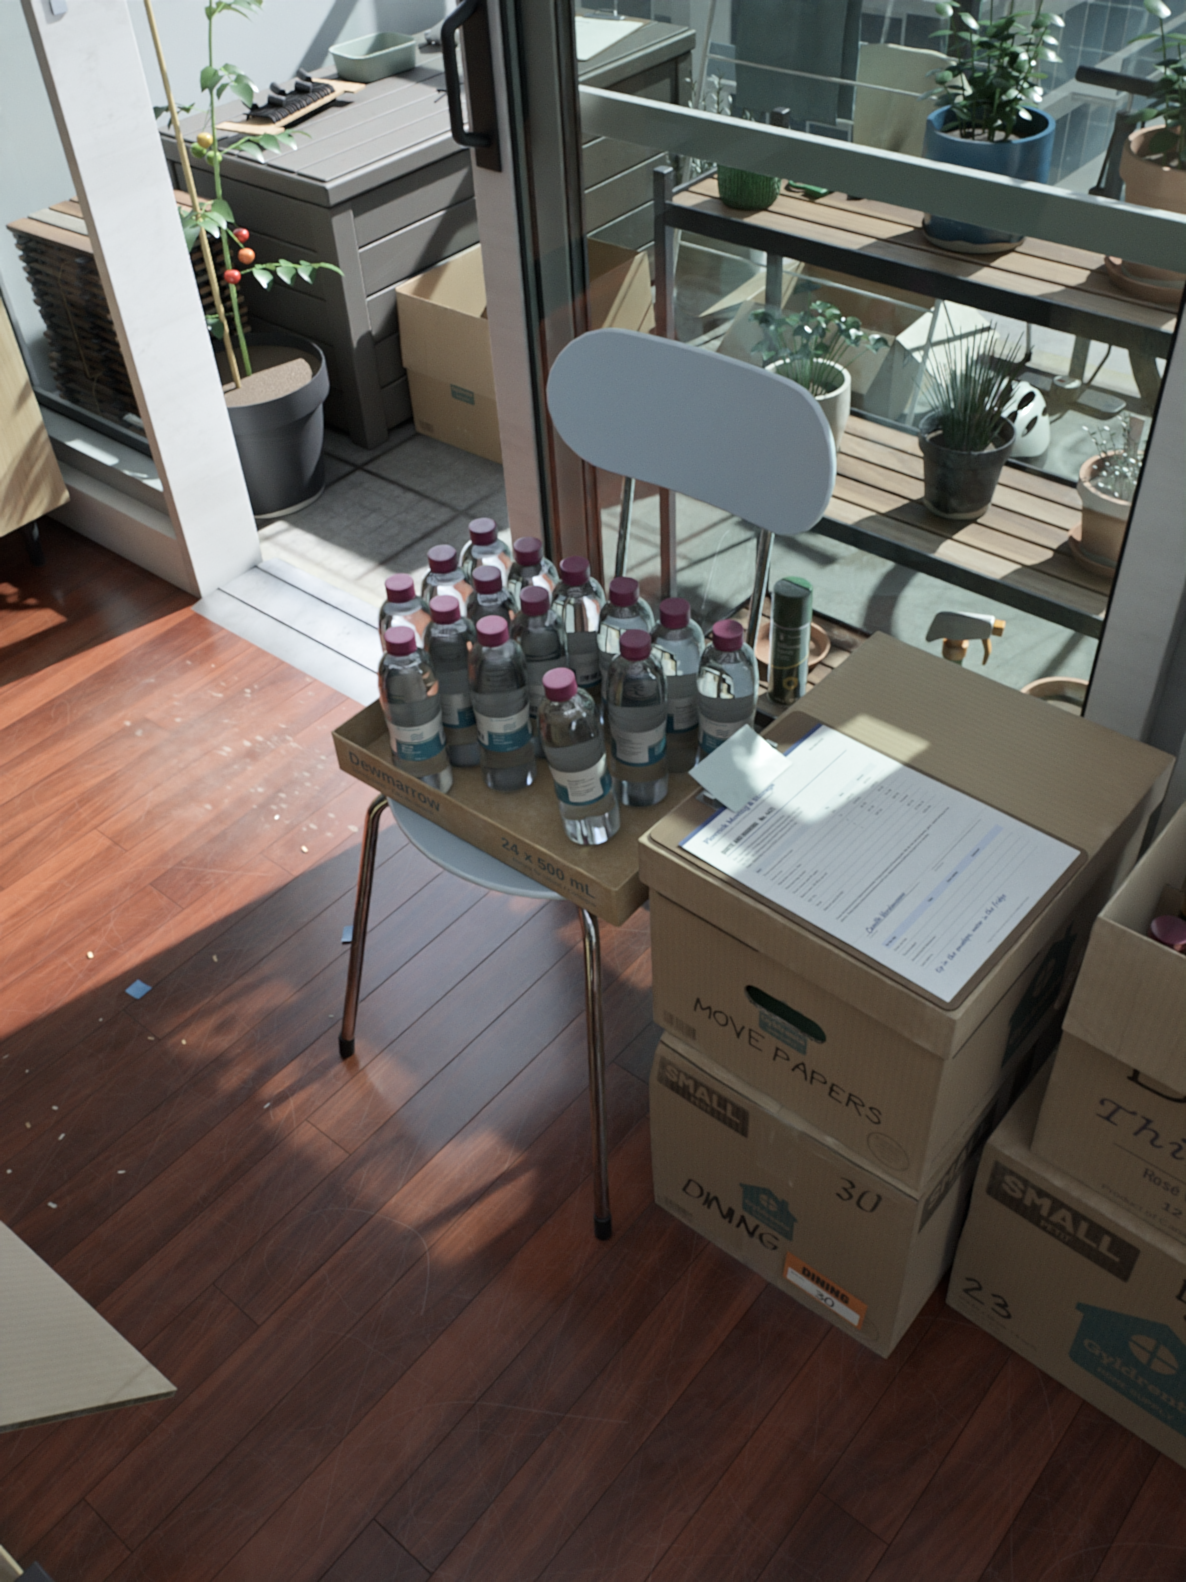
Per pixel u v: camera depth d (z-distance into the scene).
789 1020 1.414
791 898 1.221
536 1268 1.621
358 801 2.211
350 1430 1.496
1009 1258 1.428
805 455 1.414
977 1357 1.520
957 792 1.305
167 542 2.595
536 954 1.965
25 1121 1.802
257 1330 1.582
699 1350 1.541
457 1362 1.544
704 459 1.521
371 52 3.136
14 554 2.782
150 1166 1.745
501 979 1.935
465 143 1.542
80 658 2.520
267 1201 1.701
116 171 2.149
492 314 1.727
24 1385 0.898
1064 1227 1.337
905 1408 1.485
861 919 1.198
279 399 2.634
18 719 2.402
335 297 2.794
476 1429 1.490
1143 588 1.350
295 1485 1.457
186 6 2.949
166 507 2.613
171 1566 1.406
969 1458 1.445
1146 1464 1.432
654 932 1.368
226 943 2.007
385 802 1.578
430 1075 1.824
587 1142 1.740
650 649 1.393
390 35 3.133
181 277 2.313
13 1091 1.838
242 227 2.885
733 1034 1.375
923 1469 1.439
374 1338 1.569
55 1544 1.427
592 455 1.595
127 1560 1.412
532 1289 1.602
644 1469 1.452
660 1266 1.615
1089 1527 1.391
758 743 1.351
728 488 1.514
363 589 2.635
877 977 1.160
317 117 2.899
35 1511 1.451
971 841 1.259
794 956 1.222
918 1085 1.215
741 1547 1.393
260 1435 1.497
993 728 1.374
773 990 1.285
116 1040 1.890
